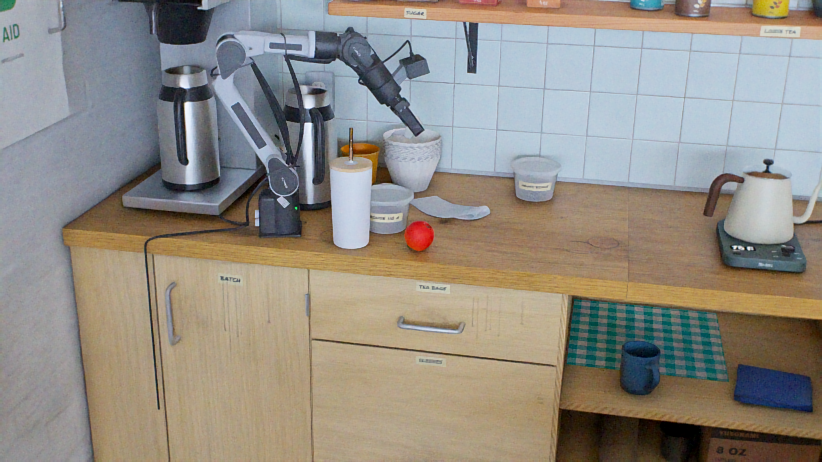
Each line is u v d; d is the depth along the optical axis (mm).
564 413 2545
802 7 2275
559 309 2029
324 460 2276
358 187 2035
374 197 2172
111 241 2159
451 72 2487
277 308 2159
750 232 2082
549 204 2368
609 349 2355
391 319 2114
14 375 2048
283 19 2524
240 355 2221
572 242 2146
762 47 2321
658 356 2140
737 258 2018
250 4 2300
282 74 2579
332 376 2193
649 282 1957
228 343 2216
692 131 2421
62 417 2254
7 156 1956
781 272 2014
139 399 2319
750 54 2333
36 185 2066
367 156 2434
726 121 2397
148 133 2555
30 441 2131
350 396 2202
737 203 2103
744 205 2086
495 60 2455
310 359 2191
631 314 2533
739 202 2097
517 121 2498
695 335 2431
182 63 2381
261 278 2141
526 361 2086
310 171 2265
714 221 2280
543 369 2084
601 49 2395
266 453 2302
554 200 2395
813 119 2355
